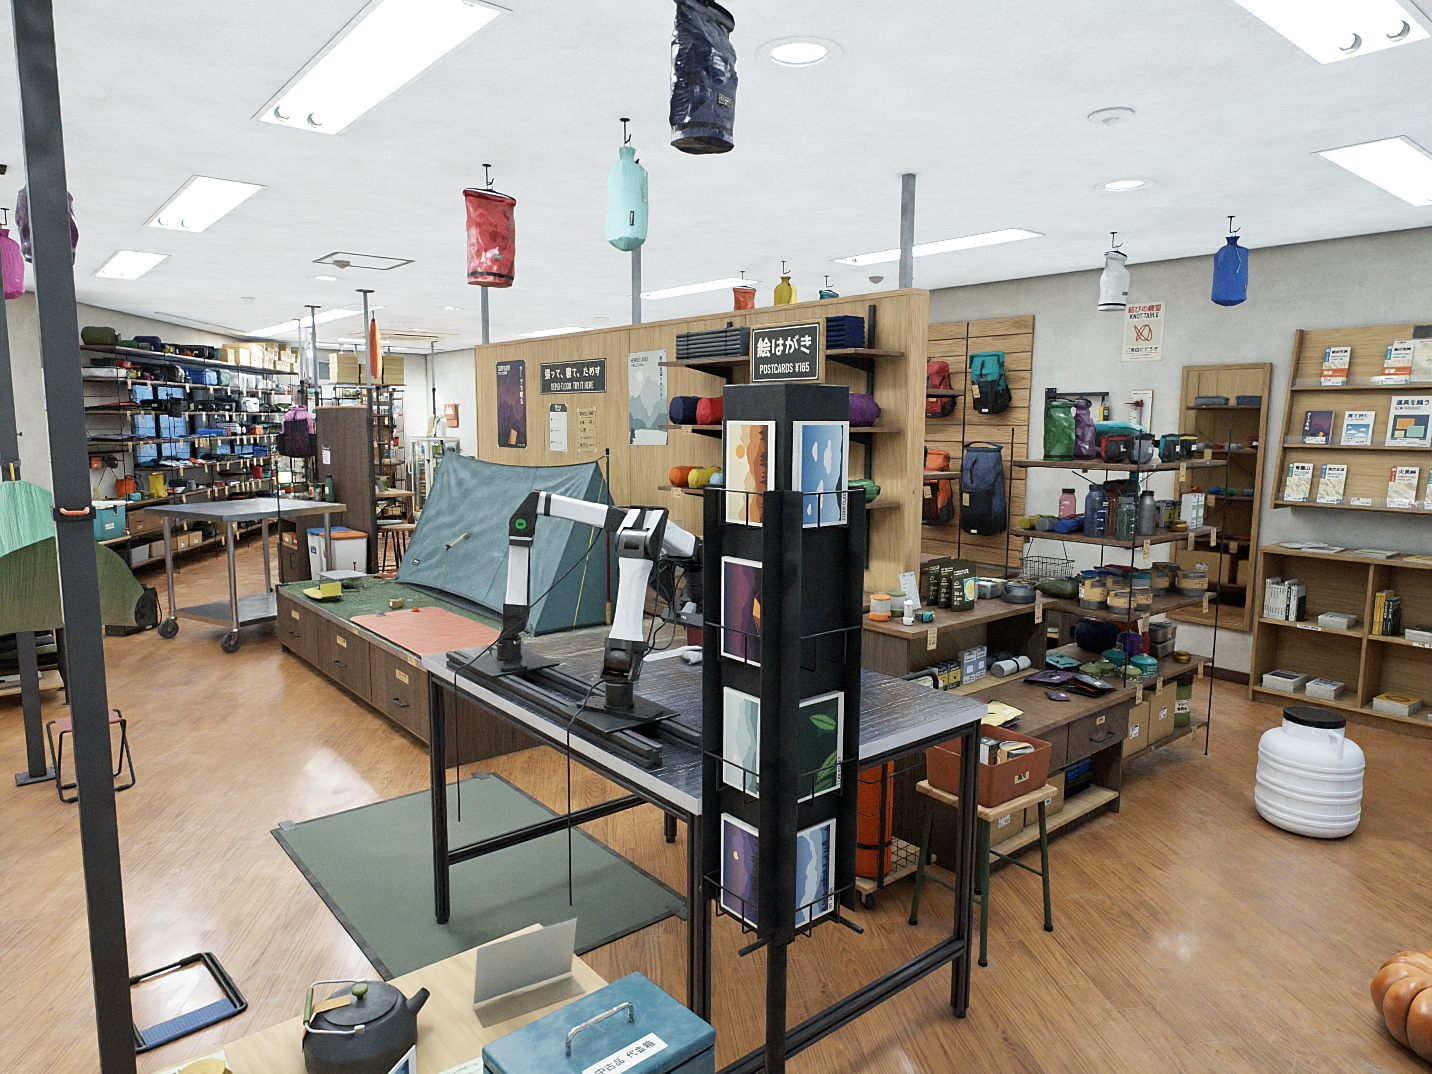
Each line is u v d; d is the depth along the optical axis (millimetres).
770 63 2494
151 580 8543
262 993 2440
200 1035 2273
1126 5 2147
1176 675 4149
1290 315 5039
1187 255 5378
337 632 4991
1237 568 5335
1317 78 2596
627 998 1153
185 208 4542
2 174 3666
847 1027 2317
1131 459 3604
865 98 2778
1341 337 4833
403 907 2864
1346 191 3866
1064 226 4594
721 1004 2405
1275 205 4123
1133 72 2559
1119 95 2741
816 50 2437
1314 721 3373
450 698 3983
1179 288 5479
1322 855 3250
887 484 3785
